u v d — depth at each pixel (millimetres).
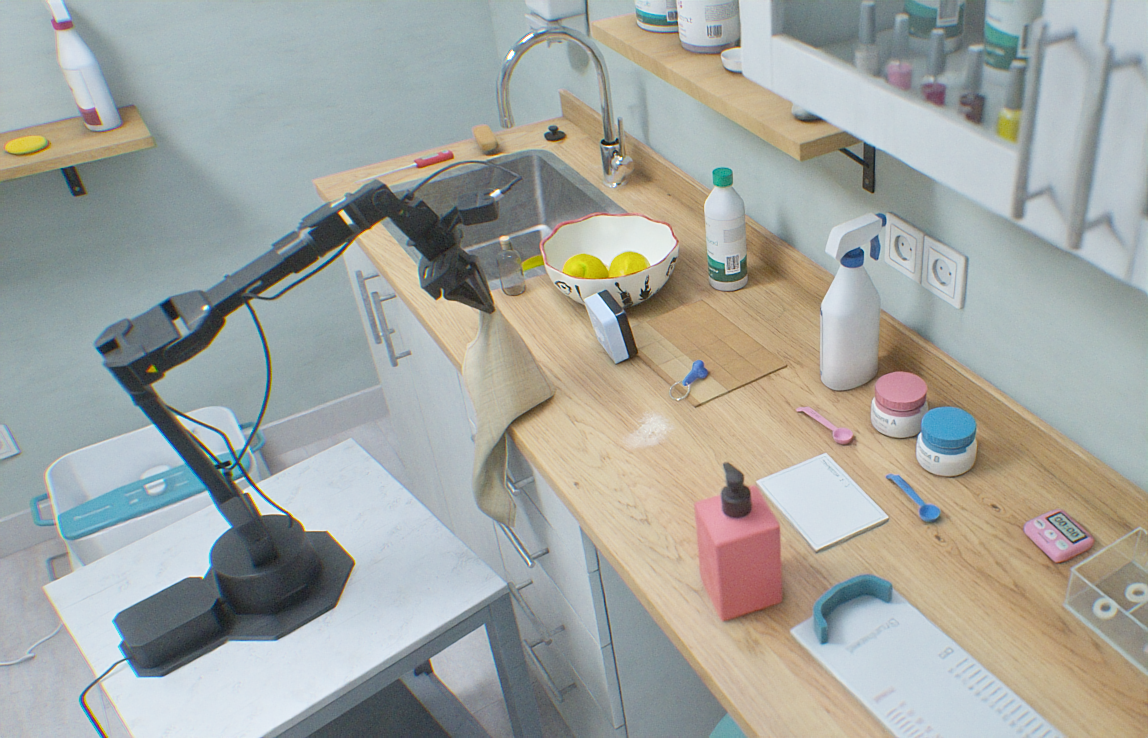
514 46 1925
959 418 1468
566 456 1509
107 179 2365
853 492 1436
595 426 1561
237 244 2592
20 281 2362
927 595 1299
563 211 2270
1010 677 1202
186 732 1373
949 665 1203
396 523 1673
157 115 2361
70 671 2342
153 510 2355
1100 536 1377
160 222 2469
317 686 1428
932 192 1513
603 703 1780
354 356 2912
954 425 1456
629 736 1806
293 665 1456
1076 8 811
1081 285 1339
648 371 1668
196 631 1465
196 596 1484
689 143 2059
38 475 2583
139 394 1305
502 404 1546
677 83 1584
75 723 2235
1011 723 1142
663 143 2150
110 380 2573
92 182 2351
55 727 2228
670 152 2139
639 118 2199
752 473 1478
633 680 1739
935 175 1016
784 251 1850
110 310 2498
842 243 1489
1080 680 1198
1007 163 931
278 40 2429
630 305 1791
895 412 1510
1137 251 847
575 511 1434
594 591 1587
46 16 2162
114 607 1540
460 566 1599
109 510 2334
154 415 1328
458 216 1416
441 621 1515
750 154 1886
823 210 1759
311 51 2480
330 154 2617
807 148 1385
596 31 1746
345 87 2562
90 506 2344
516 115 2789
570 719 2067
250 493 1730
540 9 2173
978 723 1142
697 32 1610
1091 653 1228
